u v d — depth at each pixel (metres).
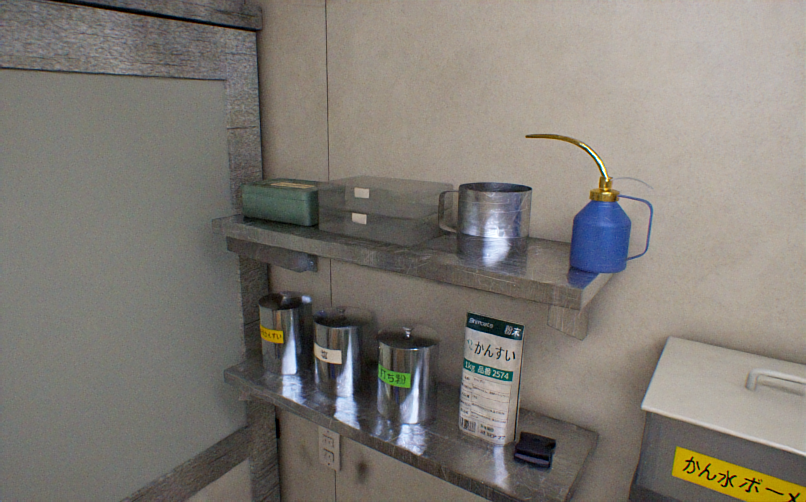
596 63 0.826
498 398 0.888
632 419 0.905
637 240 0.843
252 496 1.445
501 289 0.731
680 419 0.607
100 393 1.041
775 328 0.759
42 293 0.925
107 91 0.968
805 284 0.729
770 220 0.737
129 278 1.057
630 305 0.869
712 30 0.732
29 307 0.911
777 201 0.728
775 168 0.722
